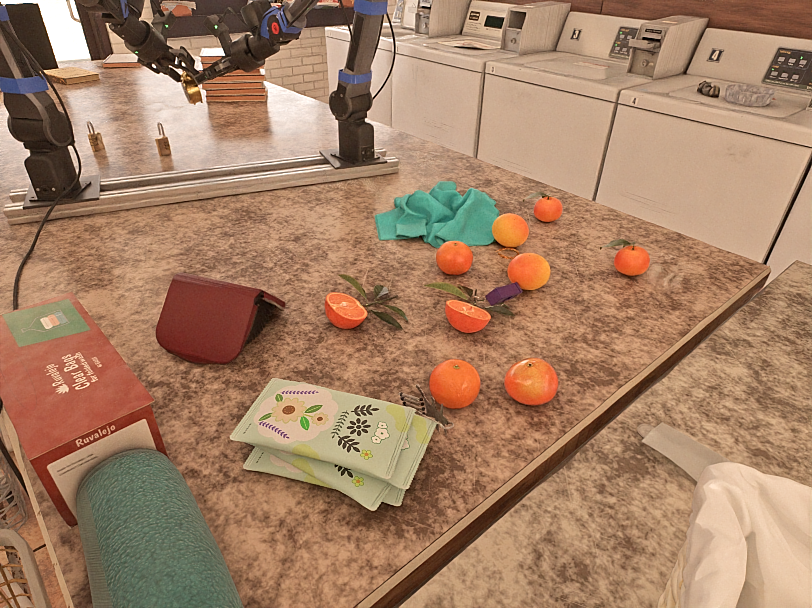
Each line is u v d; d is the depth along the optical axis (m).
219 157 1.350
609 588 0.464
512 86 2.417
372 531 0.507
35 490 0.534
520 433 0.614
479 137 2.673
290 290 0.850
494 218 1.074
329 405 0.569
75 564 0.473
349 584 0.465
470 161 1.374
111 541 0.410
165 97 1.830
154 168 1.275
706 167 1.920
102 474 0.460
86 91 1.870
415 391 0.666
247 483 0.548
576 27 2.687
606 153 2.196
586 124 2.211
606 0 2.611
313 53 4.540
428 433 0.568
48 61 2.093
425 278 0.891
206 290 0.708
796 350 0.749
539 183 1.260
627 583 0.468
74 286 0.843
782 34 2.145
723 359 0.728
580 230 1.057
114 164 1.290
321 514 0.521
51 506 0.520
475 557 0.484
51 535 0.495
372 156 1.251
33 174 0.988
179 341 0.701
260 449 0.577
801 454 0.593
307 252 0.954
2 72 0.906
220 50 1.801
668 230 1.067
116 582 0.385
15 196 1.055
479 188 1.224
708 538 0.279
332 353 0.723
